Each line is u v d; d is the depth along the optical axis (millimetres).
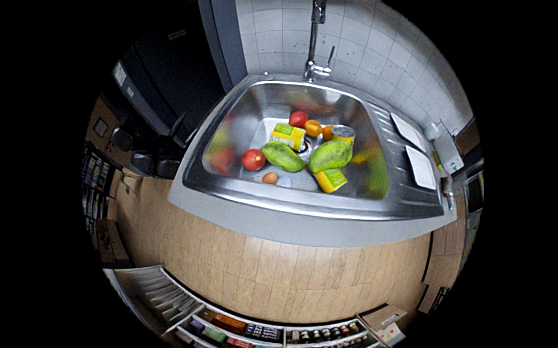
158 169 435
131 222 801
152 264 612
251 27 146
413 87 154
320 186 319
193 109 1030
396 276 591
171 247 809
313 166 252
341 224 149
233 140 298
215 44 198
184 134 1021
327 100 335
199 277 715
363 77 264
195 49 491
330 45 191
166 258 730
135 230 764
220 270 785
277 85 318
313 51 199
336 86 305
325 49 213
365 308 484
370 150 247
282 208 157
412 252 670
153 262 635
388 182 172
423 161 191
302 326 464
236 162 336
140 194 1051
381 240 132
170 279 541
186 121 996
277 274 797
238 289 712
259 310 608
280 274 797
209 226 957
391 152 204
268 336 302
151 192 1076
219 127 228
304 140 413
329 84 308
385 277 636
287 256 866
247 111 336
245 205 163
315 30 125
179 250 814
